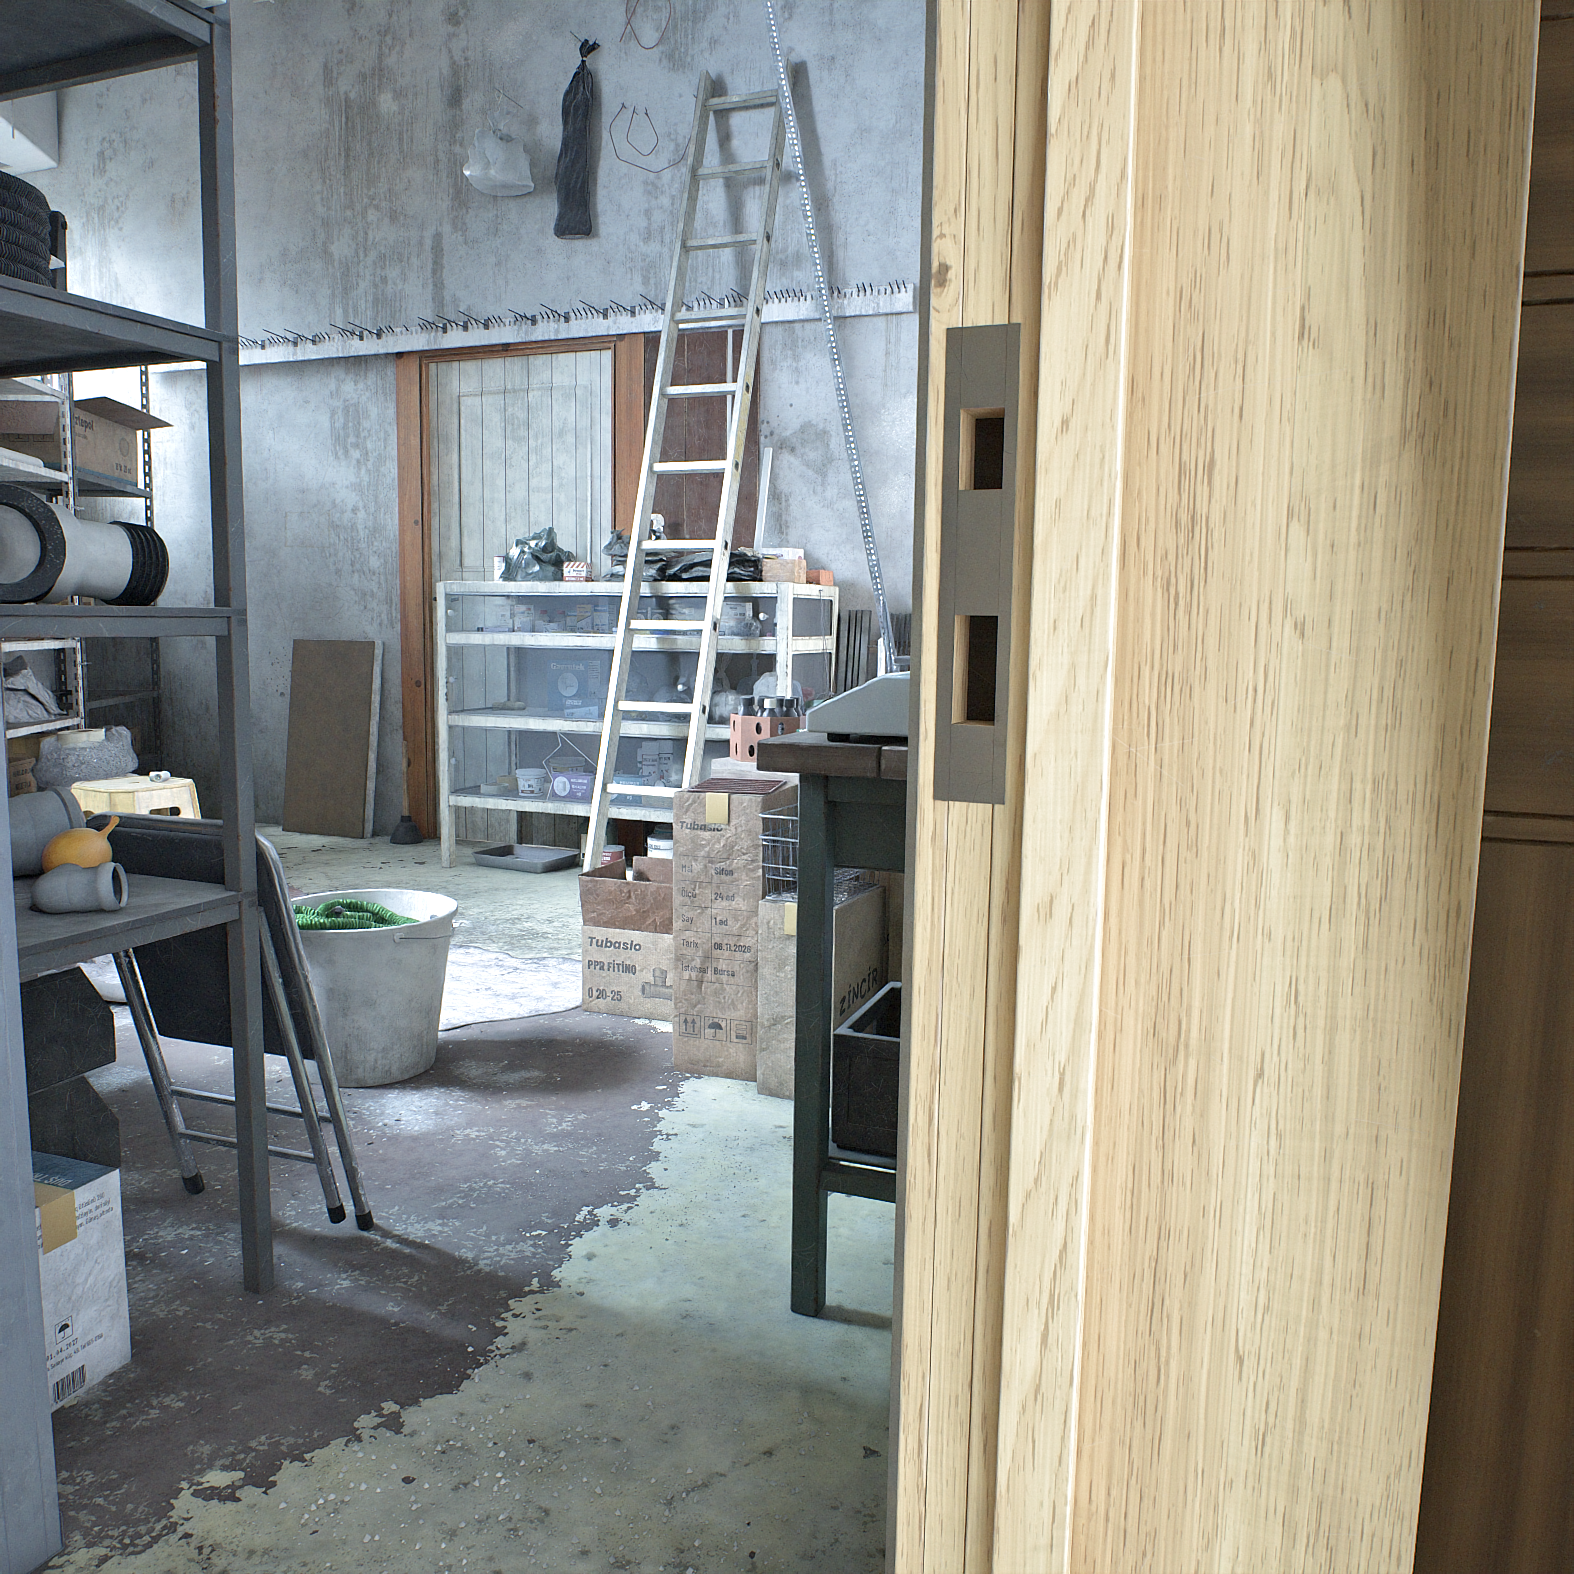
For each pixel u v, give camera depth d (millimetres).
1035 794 479
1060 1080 488
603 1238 1995
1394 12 419
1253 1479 490
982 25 468
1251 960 469
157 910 1620
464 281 5185
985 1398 527
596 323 4942
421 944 2620
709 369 4821
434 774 5519
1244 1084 475
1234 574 457
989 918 505
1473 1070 591
